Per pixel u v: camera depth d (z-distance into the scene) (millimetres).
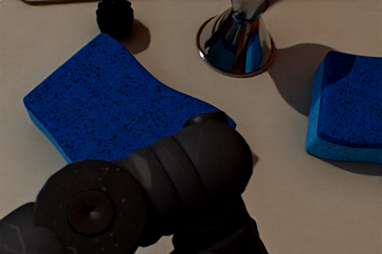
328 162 251
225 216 80
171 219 65
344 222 233
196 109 226
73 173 62
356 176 248
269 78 276
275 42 291
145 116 220
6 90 249
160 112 222
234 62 268
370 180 248
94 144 209
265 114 262
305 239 226
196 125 70
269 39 279
